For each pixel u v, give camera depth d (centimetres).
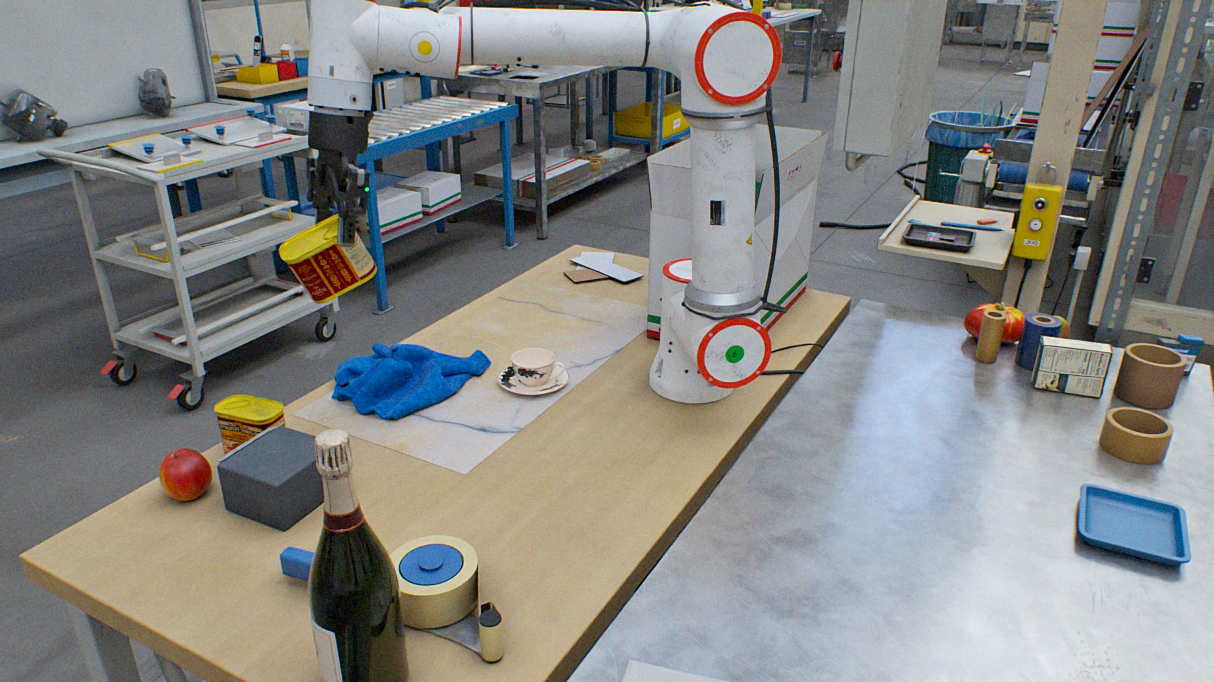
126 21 359.4
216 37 659.3
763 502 124.6
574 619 103.6
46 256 463.1
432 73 114.8
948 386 156.0
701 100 117.7
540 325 178.9
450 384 153.1
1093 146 392.4
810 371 161.1
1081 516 118.5
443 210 435.5
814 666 97.1
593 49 126.0
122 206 544.7
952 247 191.2
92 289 421.7
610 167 562.4
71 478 278.5
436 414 146.4
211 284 428.0
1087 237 497.2
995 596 107.3
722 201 123.8
